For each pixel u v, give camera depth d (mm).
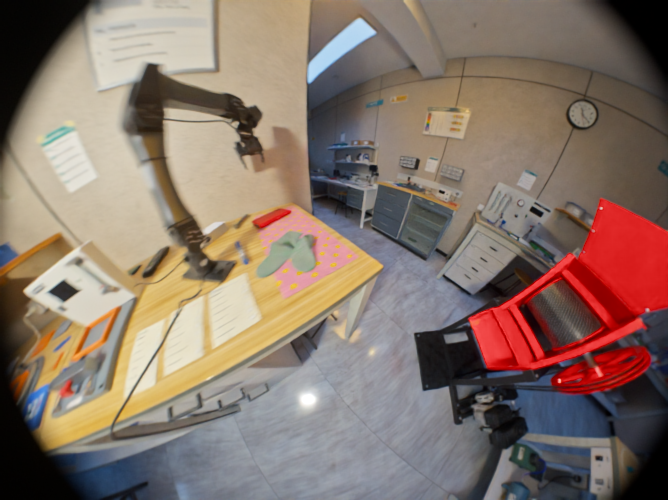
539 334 250
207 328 140
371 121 1622
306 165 596
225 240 345
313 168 3697
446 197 1207
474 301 1152
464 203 1288
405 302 1168
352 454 277
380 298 1197
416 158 1384
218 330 143
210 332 137
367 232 2190
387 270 1505
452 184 1302
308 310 206
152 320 98
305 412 458
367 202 2020
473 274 1080
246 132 239
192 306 157
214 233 334
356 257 324
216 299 185
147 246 210
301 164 575
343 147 2122
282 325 179
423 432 345
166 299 144
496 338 367
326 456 259
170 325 109
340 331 928
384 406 511
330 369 698
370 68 859
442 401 482
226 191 402
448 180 1318
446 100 754
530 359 187
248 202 505
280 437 307
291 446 277
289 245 338
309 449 281
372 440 344
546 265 426
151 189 76
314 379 633
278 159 483
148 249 216
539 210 507
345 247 354
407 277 1433
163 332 97
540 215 511
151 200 175
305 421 414
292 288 236
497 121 527
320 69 875
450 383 541
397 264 1601
